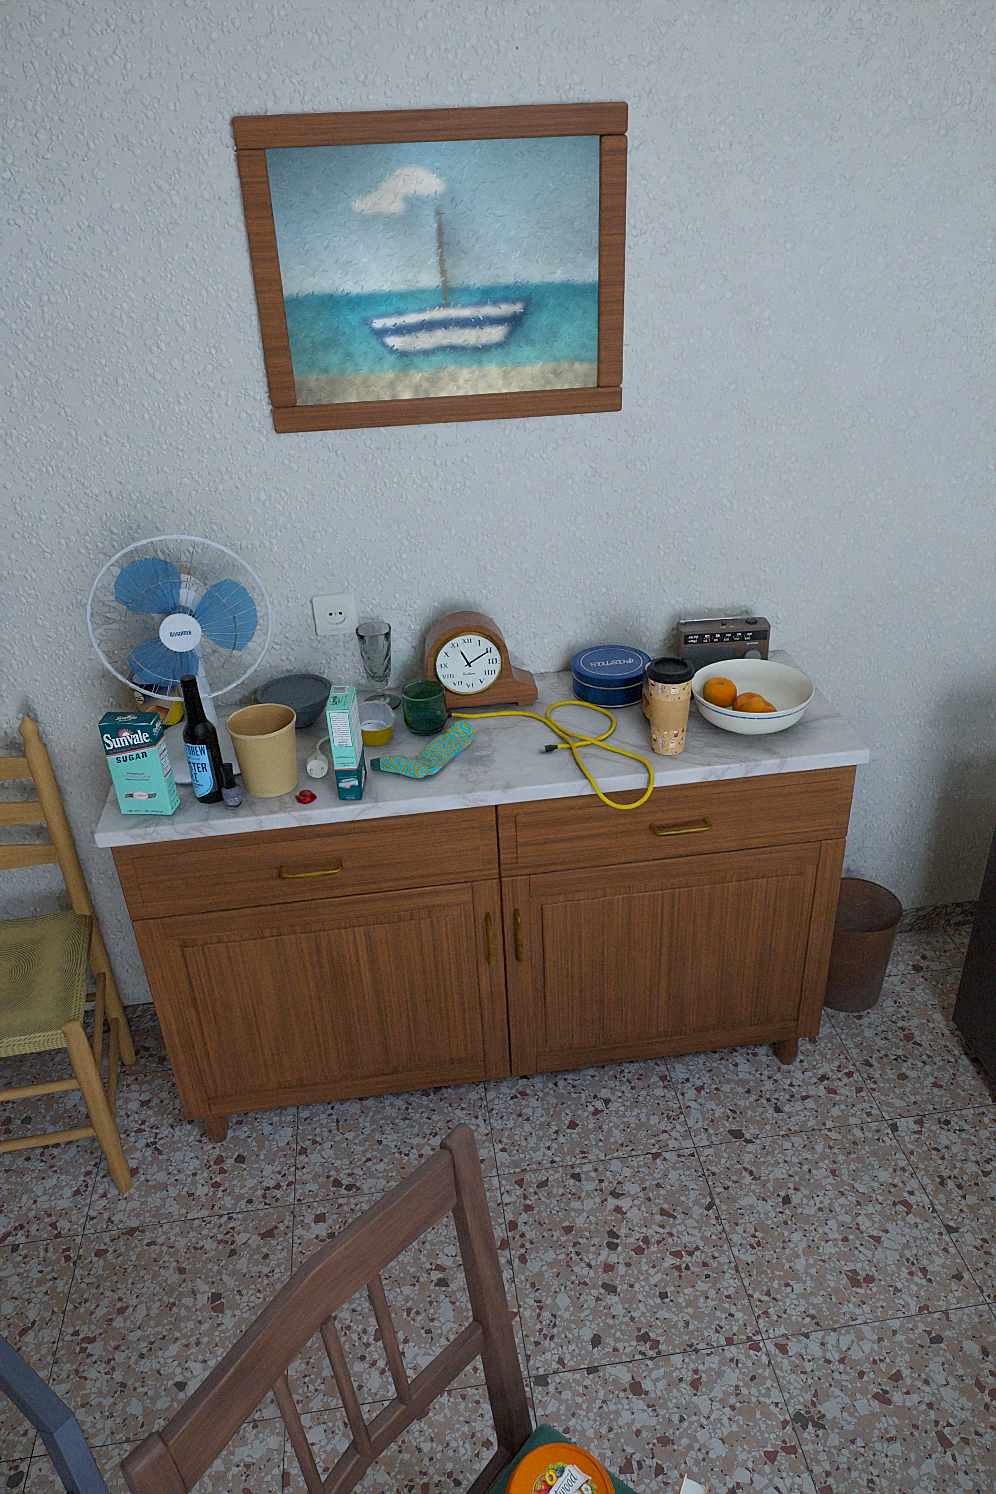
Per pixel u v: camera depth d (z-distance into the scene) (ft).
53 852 6.979
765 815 6.317
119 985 8.047
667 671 6.005
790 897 6.683
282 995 6.531
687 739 6.348
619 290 5.997
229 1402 2.891
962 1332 5.928
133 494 6.286
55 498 6.238
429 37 5.374
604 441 6.500
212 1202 6.870
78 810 7.269
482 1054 7.022
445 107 5.532
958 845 8.462
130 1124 7.446
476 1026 6.892
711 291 6.153
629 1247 6.465
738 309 6.222
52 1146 7.312
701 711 6.345
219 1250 6.571
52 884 7.532
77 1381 5.912
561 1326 6.059
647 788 6.126
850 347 6.416
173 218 5.616
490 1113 7.390
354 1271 3.253
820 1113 7.265
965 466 6.890
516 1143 7.163
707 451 6.616
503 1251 6.479
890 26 5.617
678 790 6.162
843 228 6.079
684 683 5.952
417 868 6.173
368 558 6.666
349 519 6.529
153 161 5.479
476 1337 3.820
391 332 5.985
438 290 5.910
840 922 8.328
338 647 6.933
